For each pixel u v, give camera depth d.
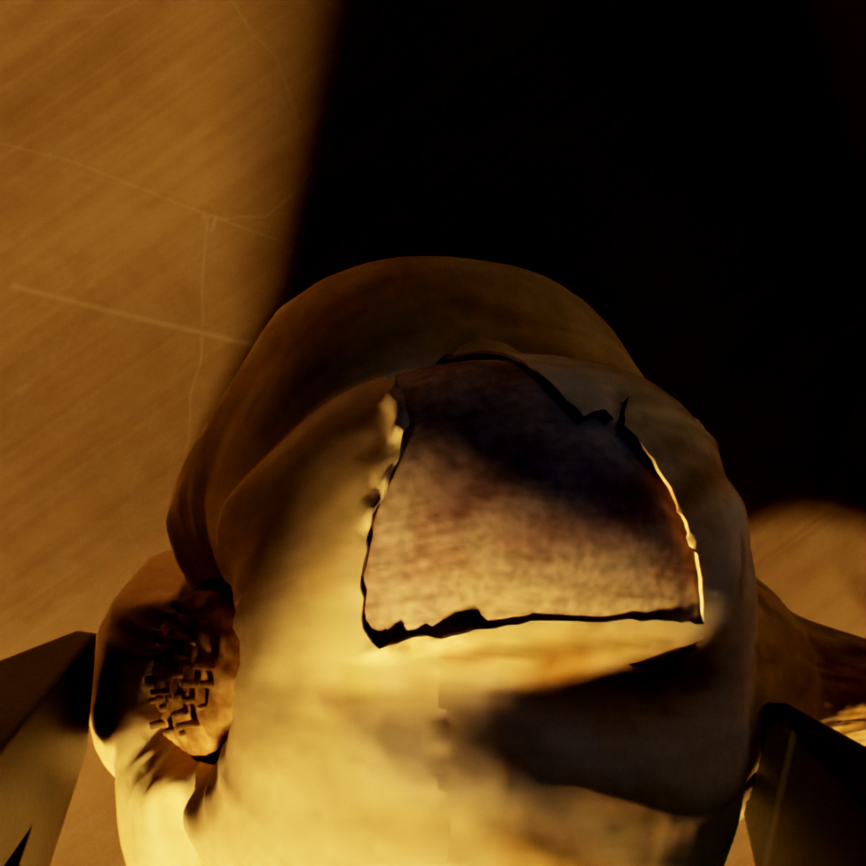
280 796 0.141
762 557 0.202
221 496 0.152
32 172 0.174
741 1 0.185
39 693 0.149
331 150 0.180
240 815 0.143
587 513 0.140
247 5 0.174
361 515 0.139
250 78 0.176
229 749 0.146
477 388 0.142
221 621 0.153
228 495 0.151
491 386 0.143
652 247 0.190
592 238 0.188
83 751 0.167
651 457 0.144
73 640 0.162
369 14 0.177
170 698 0.155
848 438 0.201
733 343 0.195
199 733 0.154
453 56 0.180
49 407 0.180
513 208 0.185
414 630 0.138
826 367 0.198
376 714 0.138
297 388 0.150
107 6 0.171
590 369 0.147
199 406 0.183
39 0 0.170
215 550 0.154
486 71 0.181
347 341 0.151
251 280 0.181
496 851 0.137
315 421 0.146
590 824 0.139
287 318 0.156
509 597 0.138
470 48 0.180
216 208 0.179
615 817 0.140
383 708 0.138
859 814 0.147
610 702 0.143
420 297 0.154
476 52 0.180
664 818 0.142
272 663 0.142
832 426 0.200
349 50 0.177
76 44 0.172
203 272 0.180
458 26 0.179
